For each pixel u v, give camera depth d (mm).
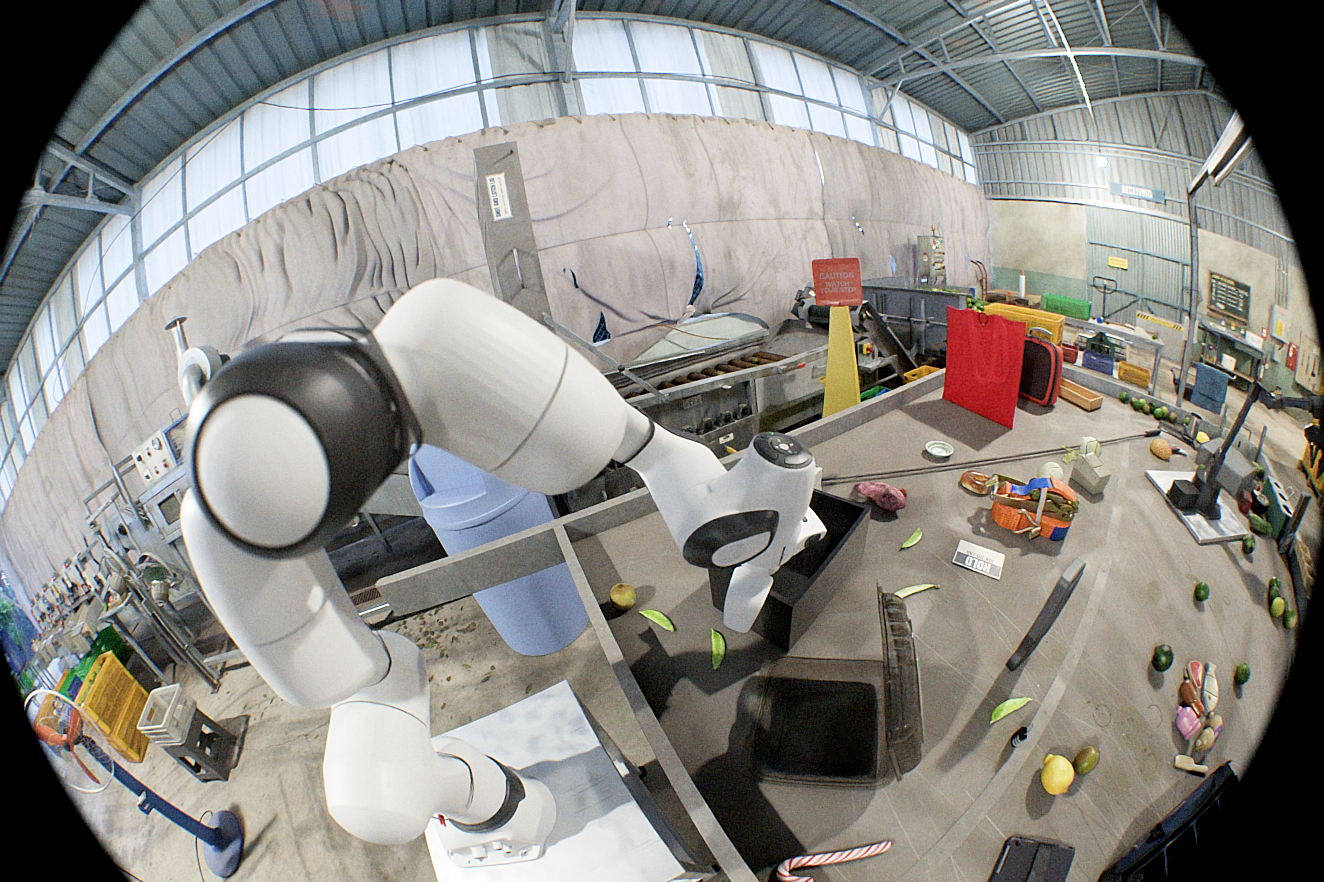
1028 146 3420
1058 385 966
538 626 1378
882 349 2595
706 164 2880
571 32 1758
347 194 1840
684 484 416
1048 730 256
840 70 3080
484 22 1661
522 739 532
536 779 455
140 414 1299
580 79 2300
